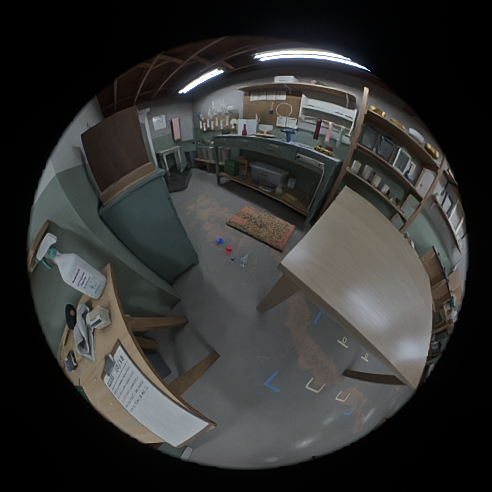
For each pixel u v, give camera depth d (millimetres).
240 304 928
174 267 875
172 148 1683
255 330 817
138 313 551
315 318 862
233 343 753
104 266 274
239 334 795
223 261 1136
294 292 347
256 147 1061
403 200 560
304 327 824
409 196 447
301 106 624
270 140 888
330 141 851
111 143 165
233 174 1700
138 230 484
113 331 155
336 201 482
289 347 736
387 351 117
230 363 659
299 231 1404
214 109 1264
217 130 1671
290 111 806
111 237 330
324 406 329
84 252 175
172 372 542
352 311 209
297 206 1332
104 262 270
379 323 177
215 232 1329
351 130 519
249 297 963
